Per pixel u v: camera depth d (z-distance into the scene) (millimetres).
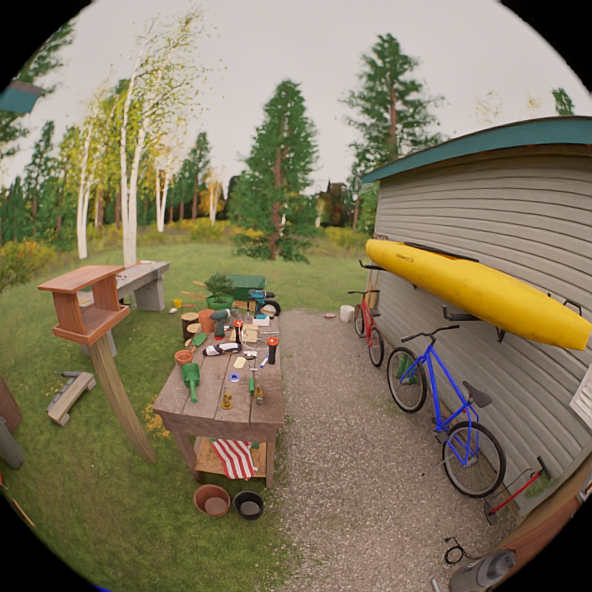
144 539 463
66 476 535
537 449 565
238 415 789
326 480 1186
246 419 776
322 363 2638
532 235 938
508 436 899
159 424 1423
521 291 736
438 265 1283
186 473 1076
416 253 1566
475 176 1453
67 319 572
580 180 359
